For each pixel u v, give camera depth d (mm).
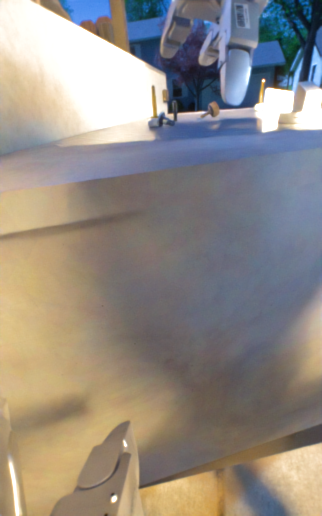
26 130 323
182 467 329
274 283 204
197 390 252
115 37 847
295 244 189
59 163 171
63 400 212
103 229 148
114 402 229
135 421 252
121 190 128
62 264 153
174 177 131
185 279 181
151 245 161
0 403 125
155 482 392
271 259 191
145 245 160
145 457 292
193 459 325
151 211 150
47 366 189
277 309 221
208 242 170
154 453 293
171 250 166
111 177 124
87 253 153
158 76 1078
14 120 303
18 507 70
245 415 301
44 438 230
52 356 186
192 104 21932
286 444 405
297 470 661
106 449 109
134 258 162
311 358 274
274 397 297
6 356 176
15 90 303
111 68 584
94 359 197
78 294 165
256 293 205
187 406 261
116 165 148
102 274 163
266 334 234
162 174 129
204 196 140
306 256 198
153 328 196
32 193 119
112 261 160
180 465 324
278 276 201
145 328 194
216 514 605
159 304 186
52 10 428
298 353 263
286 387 292
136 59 769
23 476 252
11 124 298
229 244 175
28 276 151
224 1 221
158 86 1083
